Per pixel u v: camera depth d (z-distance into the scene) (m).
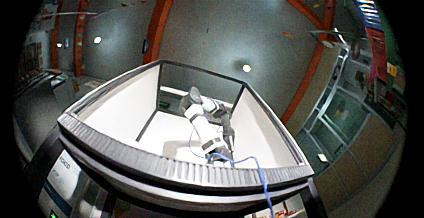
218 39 2.268
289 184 0.222
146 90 0.844
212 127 1.303
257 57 2.469
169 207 0.447
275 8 1.758
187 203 0.170
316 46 2.092
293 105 2.974
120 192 0.392
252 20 1.999
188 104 0.478
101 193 0.358
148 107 0.983
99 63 2.271
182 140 1.005
